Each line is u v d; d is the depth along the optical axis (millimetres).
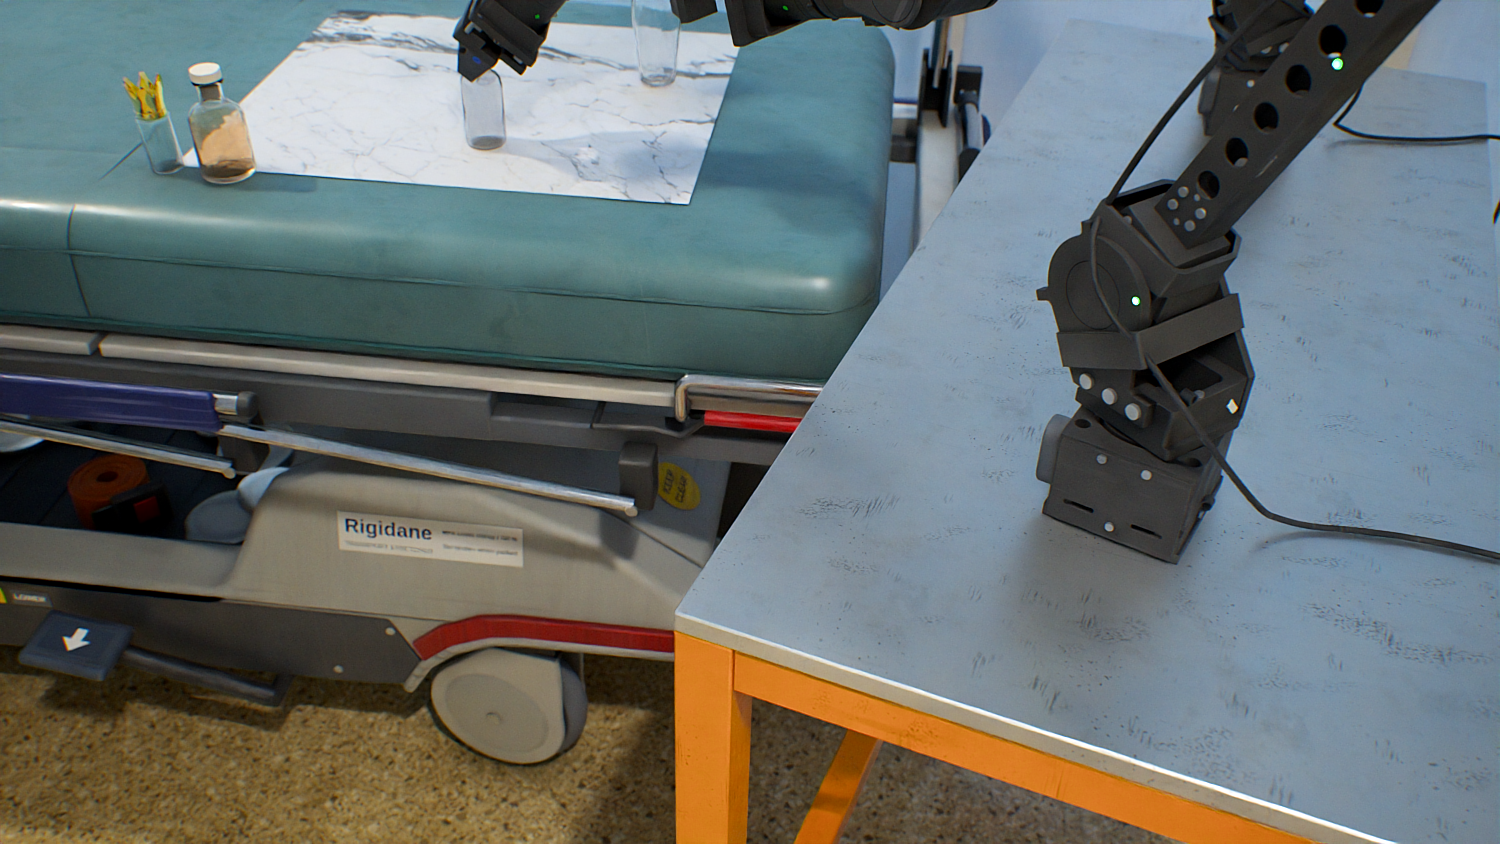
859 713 780
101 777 1605
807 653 769
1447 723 738
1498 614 808
